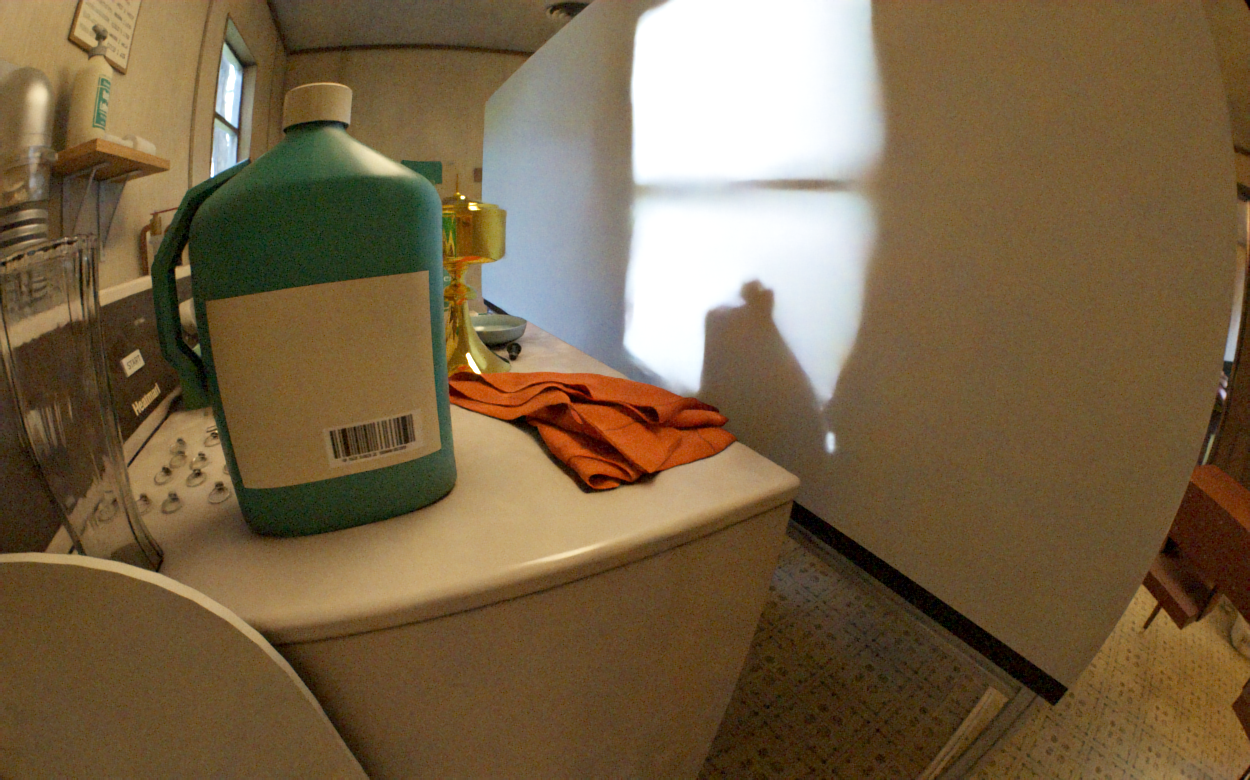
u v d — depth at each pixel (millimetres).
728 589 357
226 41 982
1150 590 614
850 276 395
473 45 2334
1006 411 271
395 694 235
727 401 587
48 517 152
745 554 350
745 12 421
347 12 1572
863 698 996
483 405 465
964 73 235
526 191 1174
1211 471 541
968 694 910
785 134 427
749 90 454
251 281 196
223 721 159
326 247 213
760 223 488
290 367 221
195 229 176
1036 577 242
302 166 196
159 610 136
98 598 115
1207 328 105
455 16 1876
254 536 242
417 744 257
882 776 752
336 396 240
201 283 186
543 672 287
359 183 212
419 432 280
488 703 273
